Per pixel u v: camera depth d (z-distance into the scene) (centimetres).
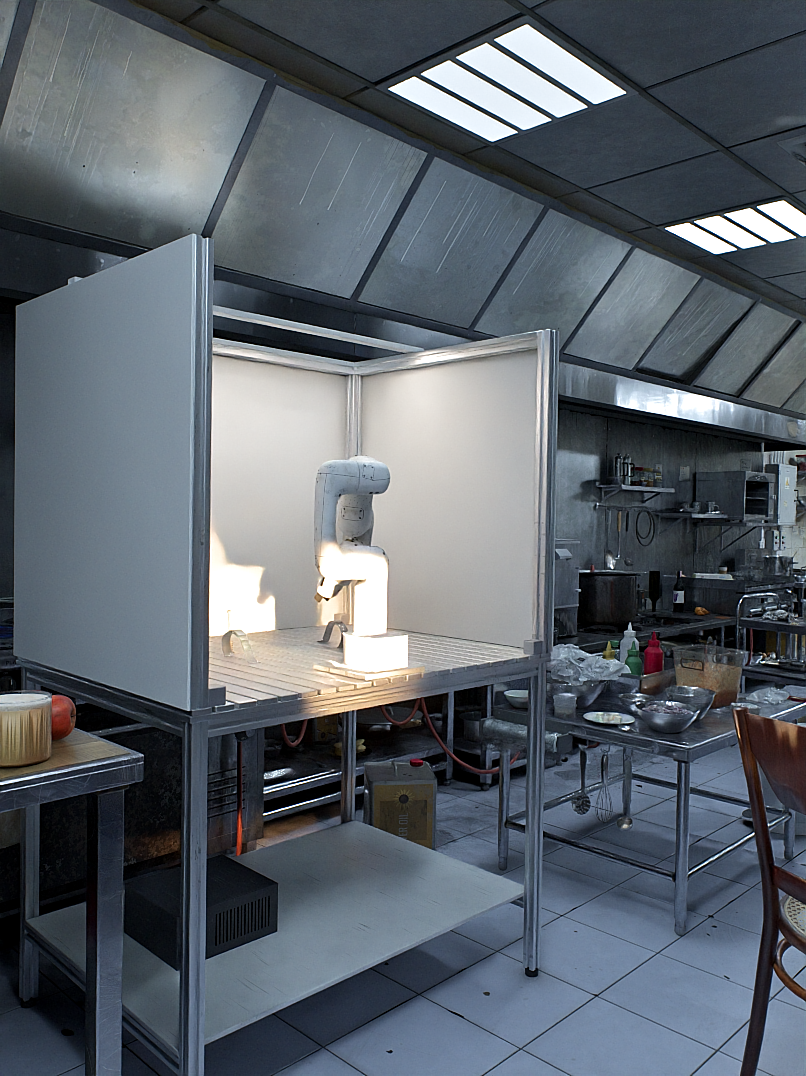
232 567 268.7
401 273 355.2
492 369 257.8
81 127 249.0
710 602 637.4
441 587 272.7
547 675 327.6
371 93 283.5
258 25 245.0
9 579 325.3
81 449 195.1
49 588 207.6
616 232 410.1
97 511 189.6
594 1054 208.6
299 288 332.1
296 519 285.3
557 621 486.0
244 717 173.7
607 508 609.5
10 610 313.8
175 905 204.9
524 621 249.7
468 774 433.9
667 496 681.9
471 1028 218.4
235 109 269.5
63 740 135.7
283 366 280.0
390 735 414.3
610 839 349.1
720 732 282.2
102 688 189.7
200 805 167.6
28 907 223.4
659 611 644.7
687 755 263.8
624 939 266.1
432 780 306.9
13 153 244.1
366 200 320.3
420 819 306.8
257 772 301.3
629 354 492.5
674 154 326.6
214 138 272.5
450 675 214.2
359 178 311.9
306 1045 210.3
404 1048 209.8
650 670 334.5
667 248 439.2
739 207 379.5
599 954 256.6
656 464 667.5
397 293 361.9
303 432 286.3
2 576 323.4
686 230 409.3
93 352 190.7
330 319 345.9
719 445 744.5
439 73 268.1
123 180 266.3
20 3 220.0
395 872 256.4
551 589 242.1
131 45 240.9
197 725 166.3
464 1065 203.6
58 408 203.6
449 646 250.8
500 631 256.0
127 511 180.0
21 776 117.5
